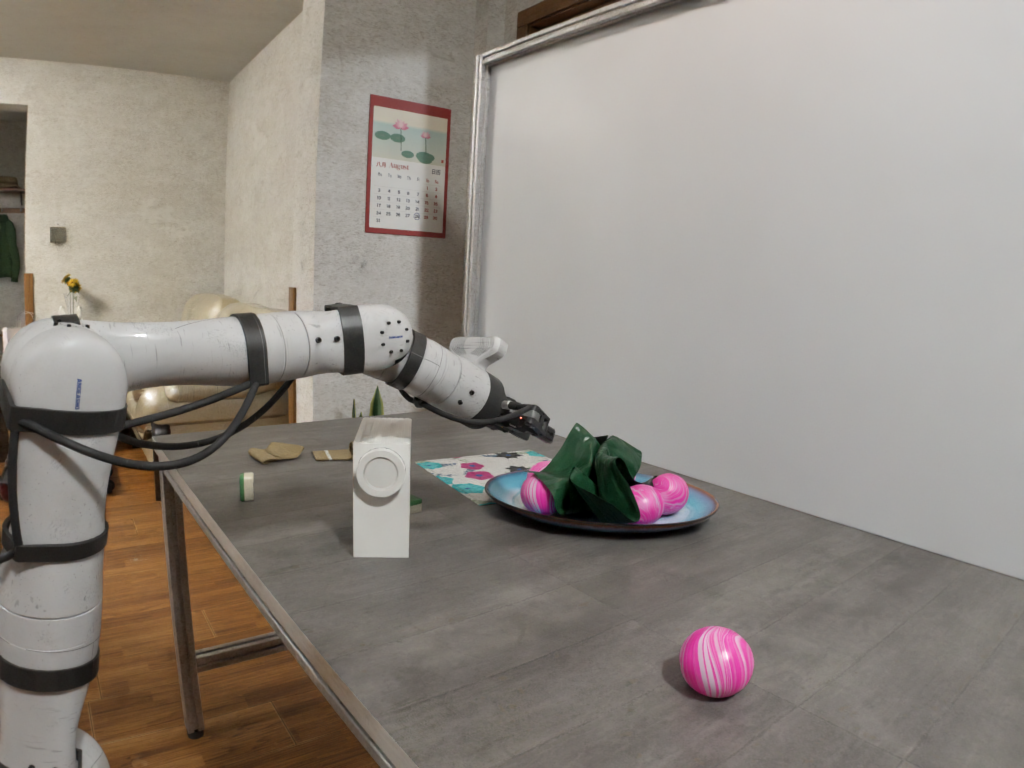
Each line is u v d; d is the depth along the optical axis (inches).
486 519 39.15
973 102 32.29
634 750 19.54
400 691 22.03
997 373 32.81
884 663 24.48
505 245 66.08
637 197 52.21
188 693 56.38
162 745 55.84
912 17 34.20
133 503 116.54
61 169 169.57
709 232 47.14
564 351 60.31
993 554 33.33
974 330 33.62
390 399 100.56
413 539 35.51
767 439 44.63
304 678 69.08
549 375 62.17
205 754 55.52
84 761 22.54
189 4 130.87
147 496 120.82
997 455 33.03
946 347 34.92
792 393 42.91
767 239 43.50
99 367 18.85
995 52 30.95
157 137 183.63
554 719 20.98
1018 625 27.16
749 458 45.85
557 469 40.20
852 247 38.88
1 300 237.86
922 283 35.71
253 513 37.67
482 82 65.68
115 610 78.71
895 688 22.73
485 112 66.57
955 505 34.96
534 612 28.22
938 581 32.12
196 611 80.90
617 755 19.30
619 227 53.98
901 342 36.97
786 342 43.00
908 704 21.70
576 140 57.11
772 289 43.52
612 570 32.85
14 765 19.84
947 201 34.12
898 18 34.85
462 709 21.27
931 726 20.36
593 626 27.22
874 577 32.65
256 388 23.72
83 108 169.73
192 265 196.87
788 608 29.22
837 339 40.16
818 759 19.01
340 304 28.02
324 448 52.82
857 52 37.14
